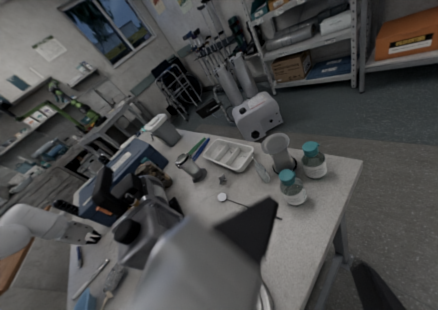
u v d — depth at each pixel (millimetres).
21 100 2219
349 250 863
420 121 1086
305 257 287
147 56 3083
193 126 2901
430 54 1089
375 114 1281
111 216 640
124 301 415
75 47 2454
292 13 1738
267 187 415
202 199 504
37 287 937
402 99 1247
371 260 801
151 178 526
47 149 2252
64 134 2572
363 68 1331
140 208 391
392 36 1148
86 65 2571
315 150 308
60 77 2418
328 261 877
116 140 3040
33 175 2215
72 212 790
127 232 315
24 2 2082
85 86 2614
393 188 935
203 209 476
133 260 324
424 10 1140
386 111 1251
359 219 923
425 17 1091
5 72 2099
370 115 1298
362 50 1248
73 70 2490
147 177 523
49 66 2327
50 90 1767
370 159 1093
